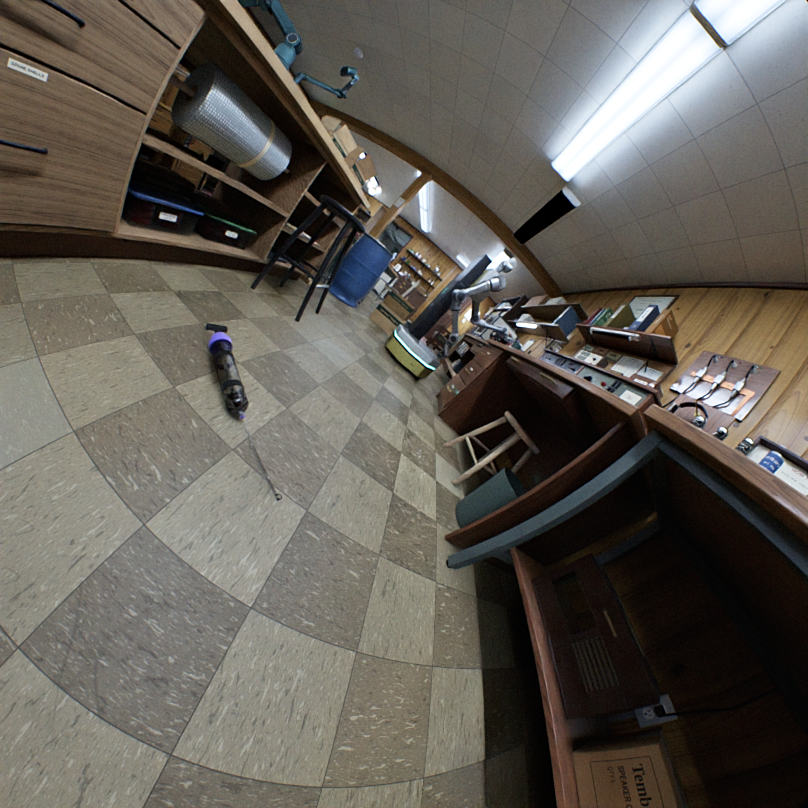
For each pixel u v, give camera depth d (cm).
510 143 96.1
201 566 20.6
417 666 26.9
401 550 50.8
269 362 66.7
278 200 83.1
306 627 24.0
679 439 22.1
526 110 61.4
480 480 128.2
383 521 54.7
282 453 47.9
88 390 18.7
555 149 75.2
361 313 230.0
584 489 38.1
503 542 47.1
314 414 66.4
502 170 130.4
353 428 76.2
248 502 33.9
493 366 135.9
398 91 96.2
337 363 103.0
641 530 46.2
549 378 70.4
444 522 72.3
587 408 61.0
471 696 24.2
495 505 68.0
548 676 19.1
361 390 101.2
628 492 45.3
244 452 40.4
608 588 26.1
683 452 21.4
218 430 38.6
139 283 38.4
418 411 135.6
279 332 83.8
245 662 14.6
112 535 13.3
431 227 401.7
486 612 49.0
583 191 88.3
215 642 14.3
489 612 49.6
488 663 33.6
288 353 78.6
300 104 35.7
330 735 11.0
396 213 231.4
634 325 84.7
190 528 23.1
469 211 241.1
